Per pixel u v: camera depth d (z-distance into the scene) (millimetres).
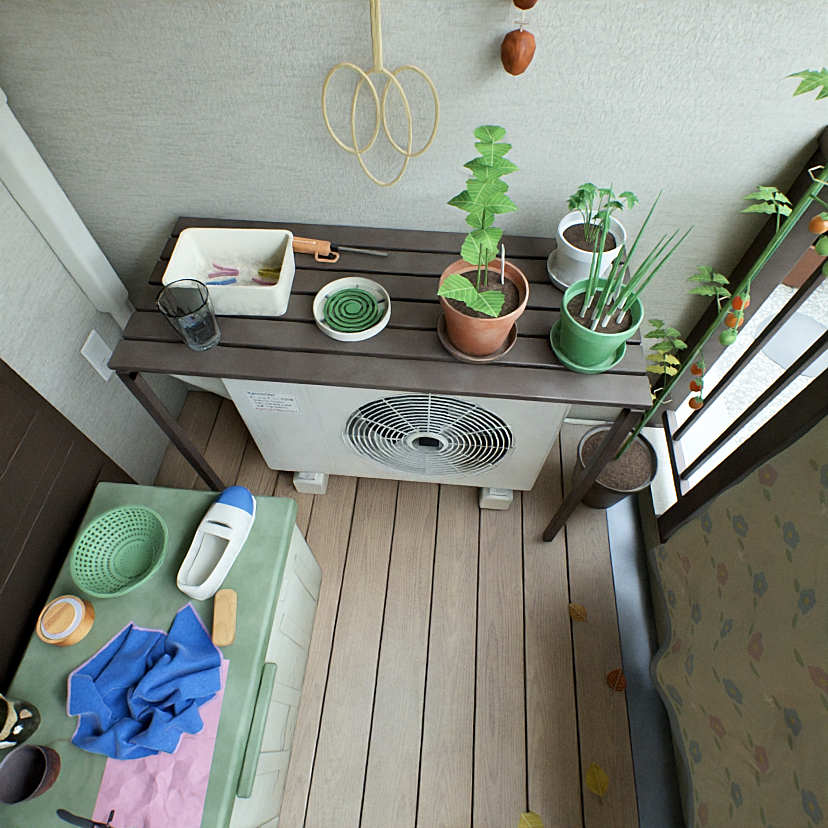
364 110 942
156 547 1005
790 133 908
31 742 855
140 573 980
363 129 972
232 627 915
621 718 1301
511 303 881
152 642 919
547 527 1491
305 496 1613
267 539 1030
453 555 1515
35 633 942
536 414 1146
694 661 1059
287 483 1636
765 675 859
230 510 1009
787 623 825
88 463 1121
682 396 1486
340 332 988
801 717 801
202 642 931
